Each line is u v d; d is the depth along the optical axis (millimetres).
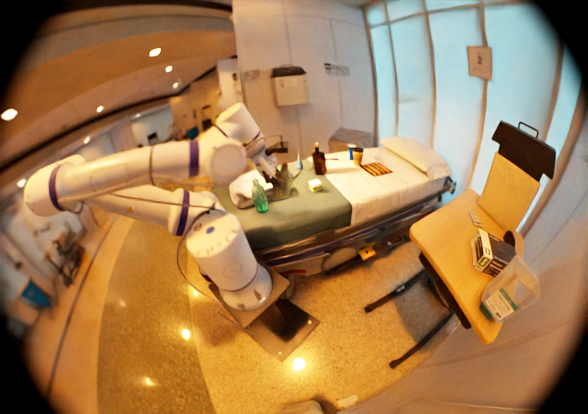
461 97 649
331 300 1068
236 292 441
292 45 1249
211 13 940
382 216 930
